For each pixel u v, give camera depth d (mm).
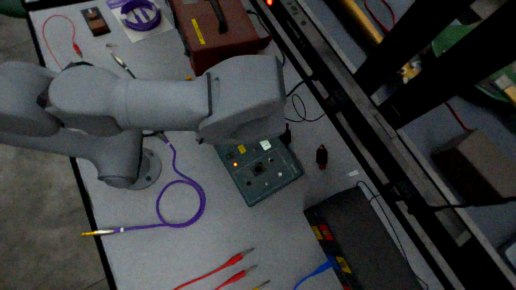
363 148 619
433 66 399
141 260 475
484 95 757
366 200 492
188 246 498
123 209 504
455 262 717
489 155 599
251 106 238
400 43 499
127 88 256
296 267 516
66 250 1108
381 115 531
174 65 660
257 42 609
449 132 724
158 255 483
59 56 614
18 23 1515
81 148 376
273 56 254
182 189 539
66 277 1071
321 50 581
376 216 483
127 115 258
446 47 804
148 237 492
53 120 260
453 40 825
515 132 768
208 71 286
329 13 841
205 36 574
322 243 515
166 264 480
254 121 321
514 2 290
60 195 1189
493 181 571
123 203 509
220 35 583
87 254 1115
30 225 1122
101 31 654
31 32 629
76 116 242
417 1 440
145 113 260
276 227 541
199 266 487
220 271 490
